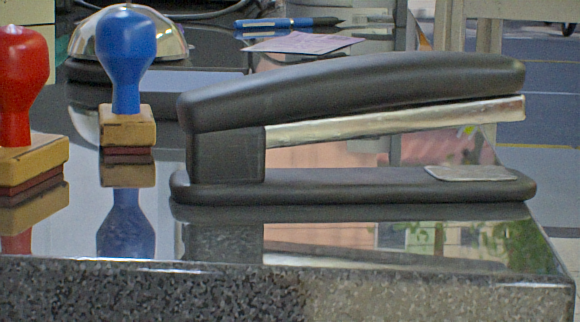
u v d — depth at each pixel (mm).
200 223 449
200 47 1024
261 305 398
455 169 512
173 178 488
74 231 433
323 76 474
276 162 562
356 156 581
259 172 480
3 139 498
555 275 396
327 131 485
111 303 400
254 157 478
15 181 479
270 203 478
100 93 756
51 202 474
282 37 1111
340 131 486
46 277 400
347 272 396
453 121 493
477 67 483
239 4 1284
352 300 396
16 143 498
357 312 397
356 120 486
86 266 399
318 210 473
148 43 576
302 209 474
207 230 439
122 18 572
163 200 483
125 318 401
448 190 488
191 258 403
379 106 485
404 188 486
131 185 507
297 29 1206
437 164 567
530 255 418
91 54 783
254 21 1195
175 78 729
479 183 492
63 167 529
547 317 395
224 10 1273
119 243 419
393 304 396
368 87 476
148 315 401
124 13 577
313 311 398
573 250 3885
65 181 511
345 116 486
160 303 400
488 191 491
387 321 397
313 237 434
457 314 396
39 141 512
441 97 484
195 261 400
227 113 470
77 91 761
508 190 493
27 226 438
